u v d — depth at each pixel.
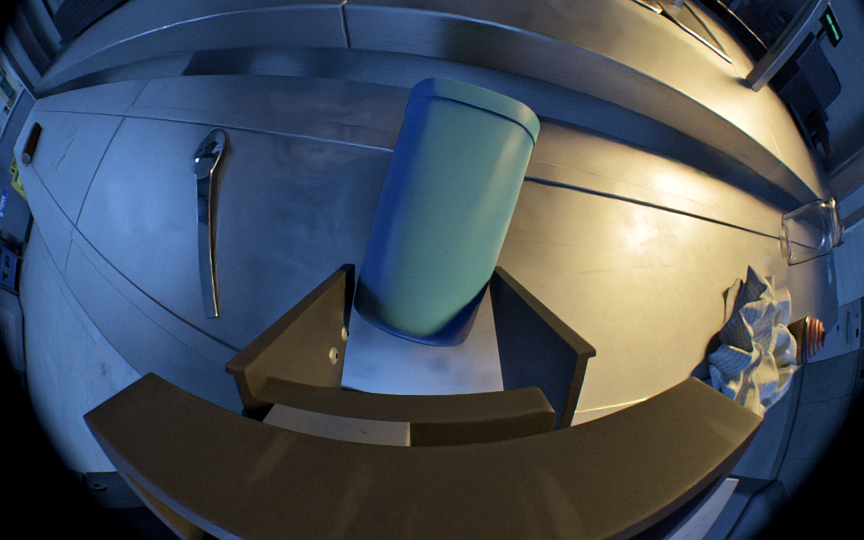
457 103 0.106
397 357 0.119
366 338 0.121
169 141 0.156
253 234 0.137
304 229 0.142
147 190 0.136
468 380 0.116
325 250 0.138
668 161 0.194
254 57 0.208
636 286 0.143
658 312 0.136
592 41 0.161
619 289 0.142
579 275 0.145
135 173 0.140
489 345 0.125
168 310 0.105
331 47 0.186
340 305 0.087
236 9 0.152
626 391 0.114
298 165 0.159
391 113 0.182
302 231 0.141
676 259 0.154
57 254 0.082
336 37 0.177
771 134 0.180
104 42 0.155
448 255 0.090
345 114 0.179
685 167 0.194
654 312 0.136
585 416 0.106
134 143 0.151
